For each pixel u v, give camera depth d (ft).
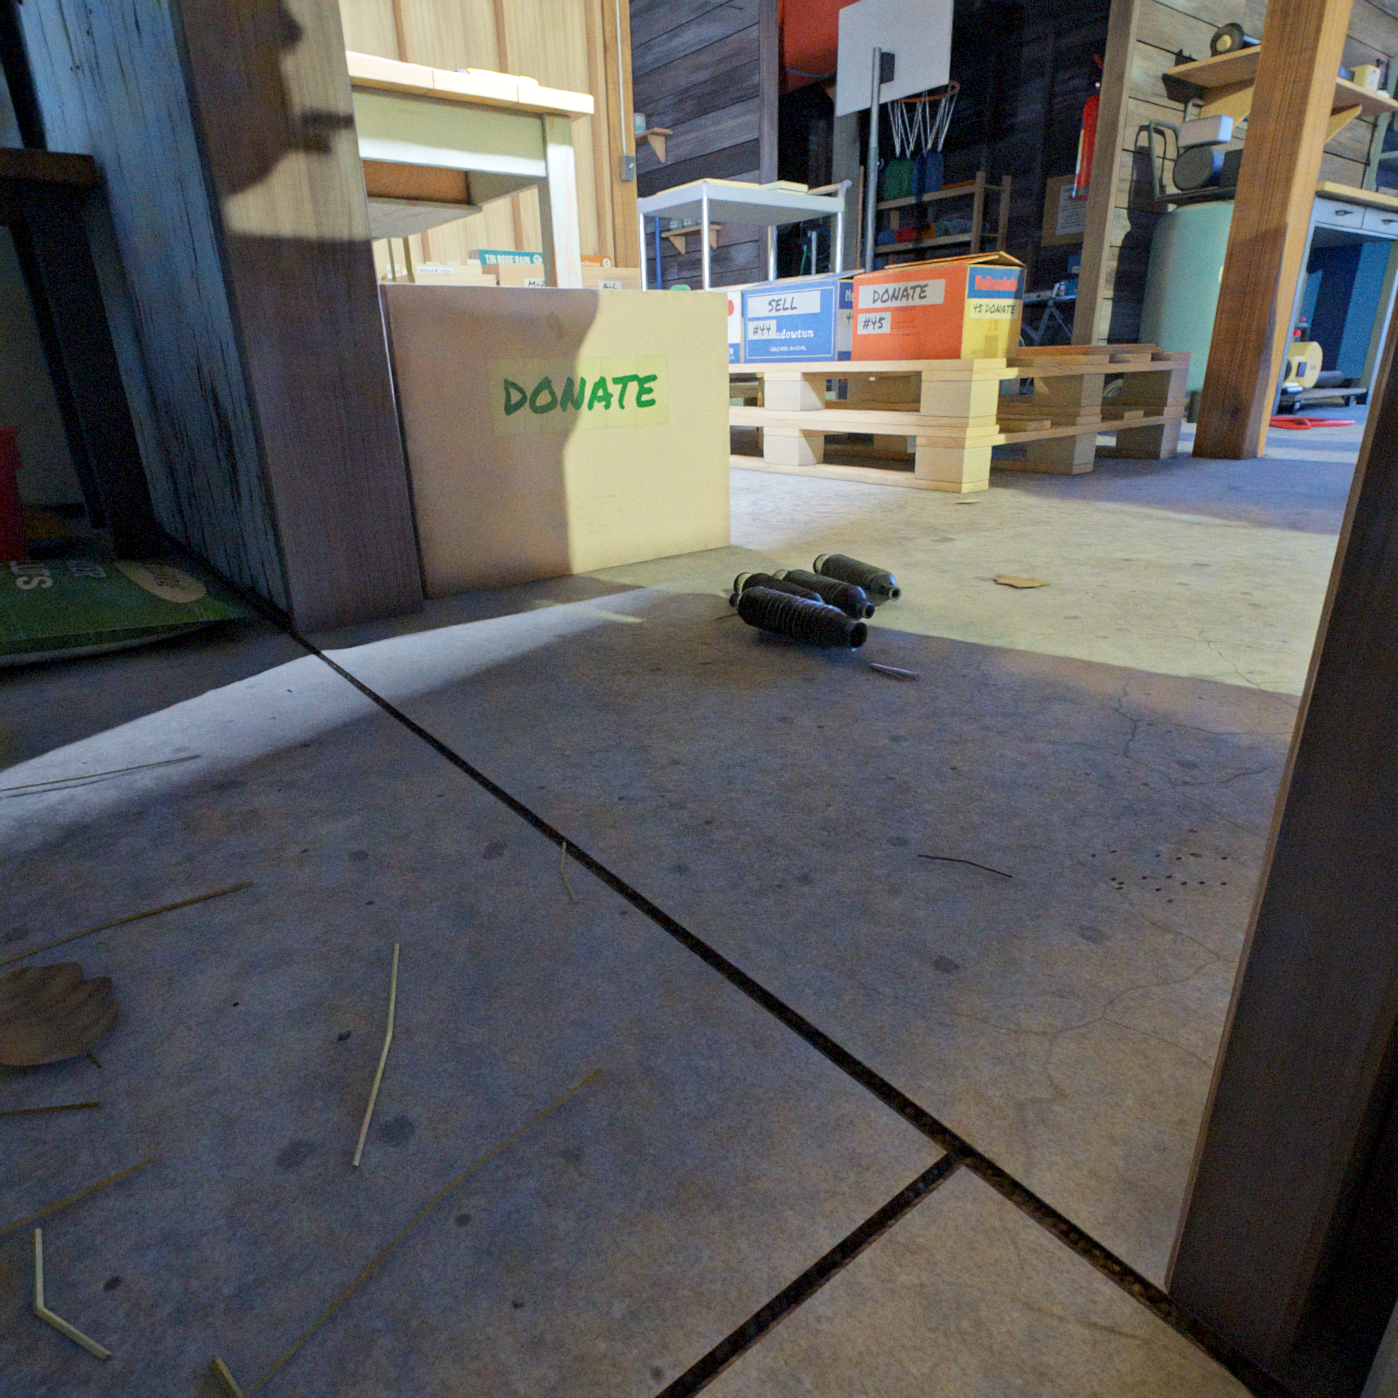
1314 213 11.936
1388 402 0.650
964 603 3.757
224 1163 1.191
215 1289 1.027
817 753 2.385
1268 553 4.506
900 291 6.879
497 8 12.955
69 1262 1.063
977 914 1.682
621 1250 1.060
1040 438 7.123
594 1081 1.310
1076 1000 1.449
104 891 1.827
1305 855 0.769
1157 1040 1.359
